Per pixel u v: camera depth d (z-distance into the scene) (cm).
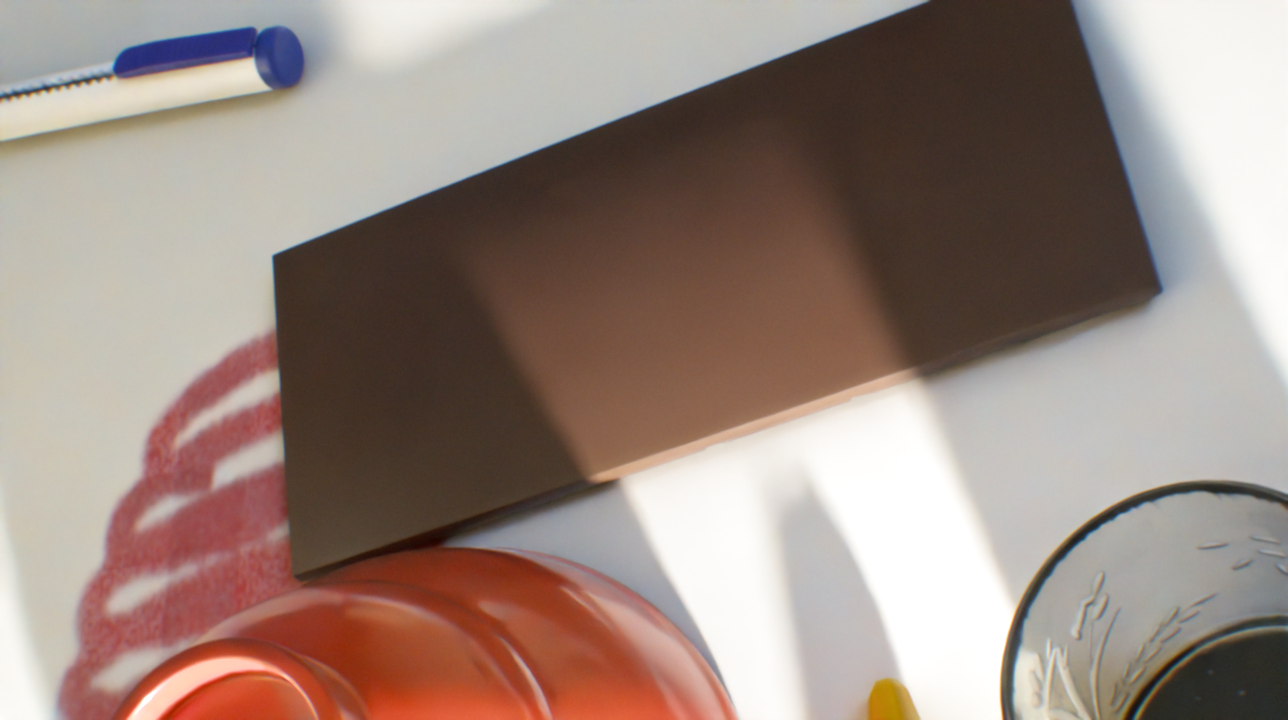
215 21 48.1
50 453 44.9
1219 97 36.8
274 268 43.3
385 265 42.1
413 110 44.5
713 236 39.1
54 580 43.4
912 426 36.7
